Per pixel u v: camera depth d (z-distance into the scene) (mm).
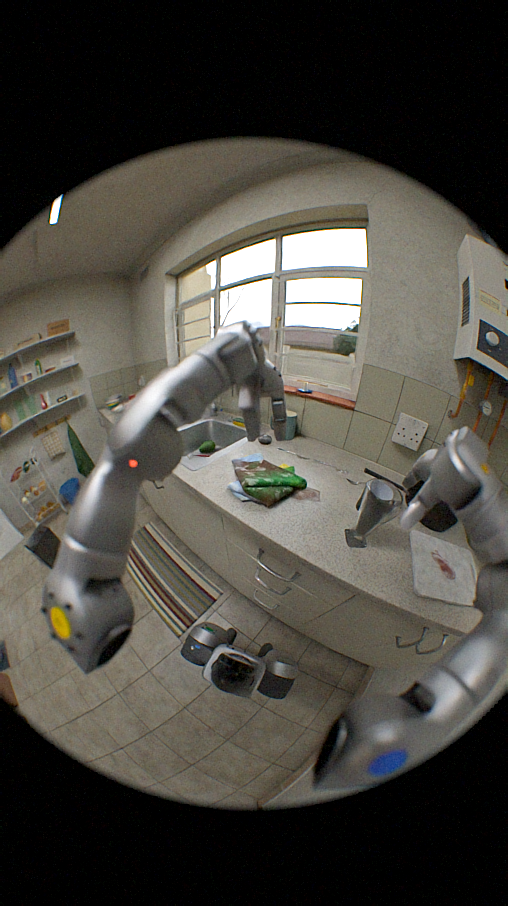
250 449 746
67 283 512
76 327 914
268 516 462
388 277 279
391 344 432
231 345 158
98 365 1348
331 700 420
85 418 1480
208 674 233
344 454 743
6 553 677
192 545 1078
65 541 90
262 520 451
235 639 784
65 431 1318
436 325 275
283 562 460
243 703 454
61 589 70
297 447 774
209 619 877
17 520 925
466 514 85
